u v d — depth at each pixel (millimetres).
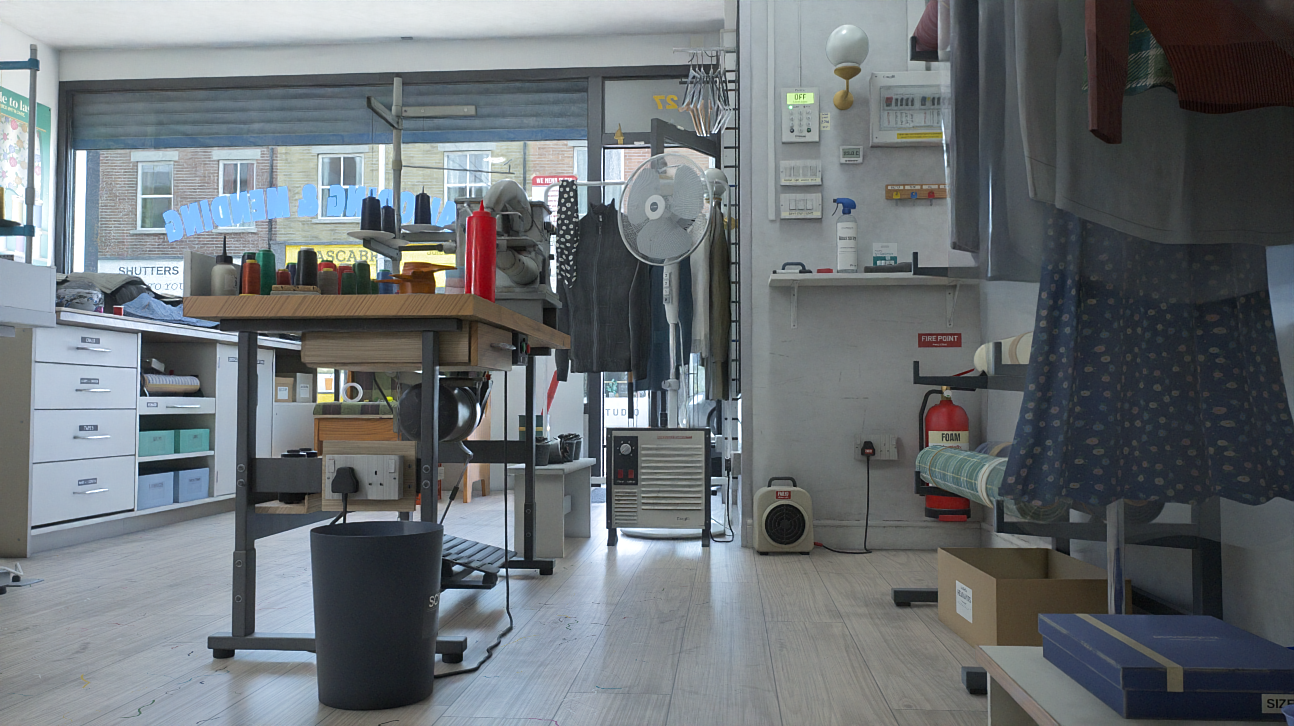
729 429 4529
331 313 1976
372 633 1690
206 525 4291
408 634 1717
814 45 3678
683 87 6389
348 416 5315
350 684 1691
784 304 3650
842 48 3469
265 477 2063
